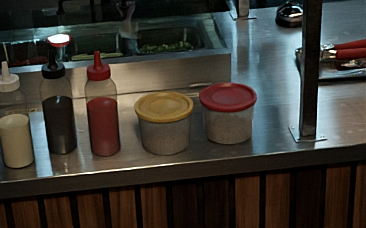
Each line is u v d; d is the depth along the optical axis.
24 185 1.561
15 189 1.563
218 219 1.686
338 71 1.909
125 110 1.781
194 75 1.852
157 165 1.583
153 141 1.640
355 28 2.127
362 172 1.681
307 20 1.531
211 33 2.132
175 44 2.160
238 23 2.184
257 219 1.700
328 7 2.260
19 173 1.575
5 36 2.163
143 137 1.656
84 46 2.143
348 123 1.697
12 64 2.125
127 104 1.805
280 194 1.679
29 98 1.821
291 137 1.656
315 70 1.583
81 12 3.375
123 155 1.619
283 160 1.617
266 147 1.626
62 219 1.632
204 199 1.658
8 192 1.564
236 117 1.704
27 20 3.359
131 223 1.660
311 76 1.588
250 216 1.694
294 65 1.947
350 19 2.180
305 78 1.589
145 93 1.848
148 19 2.231
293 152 1.612
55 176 1.563
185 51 2.030
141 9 4.276
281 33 2.116
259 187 1.663
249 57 1.995
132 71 1.826
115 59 1.831
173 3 4.335
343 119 1.713
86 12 3.377
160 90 1.859
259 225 1.725
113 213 1.643
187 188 1.640
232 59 1.989
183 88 1.863
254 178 1.651
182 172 1.597
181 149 1.622
